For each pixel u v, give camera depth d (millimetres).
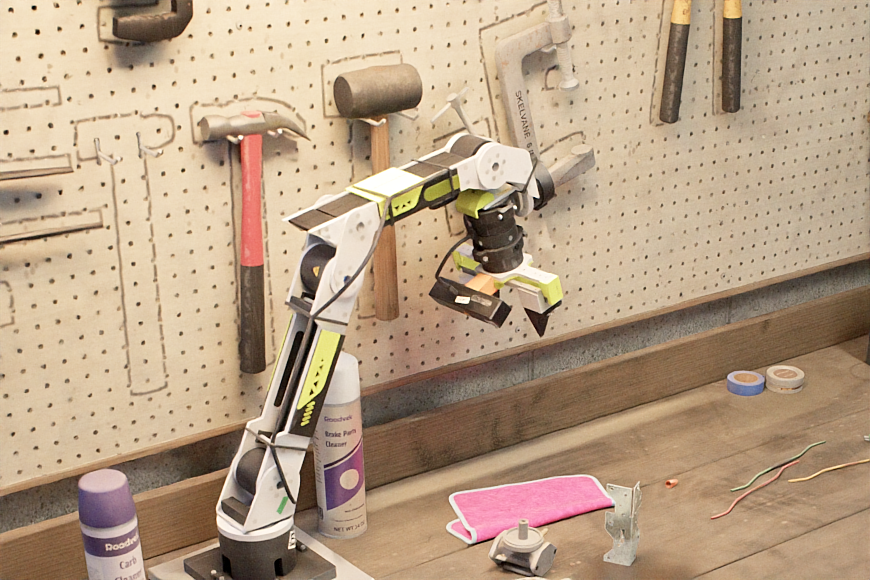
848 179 2489
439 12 1896
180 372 1895
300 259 1787
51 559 1876
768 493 2146
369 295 2017
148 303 1828
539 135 2072
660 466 2214
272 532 1830
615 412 2368
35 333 1757
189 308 1864
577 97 2083
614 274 2267
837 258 2557
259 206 1829
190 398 1920
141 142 1730
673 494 2139
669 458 2237
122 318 1815
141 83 1705
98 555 1745
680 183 2268
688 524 2065
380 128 1866
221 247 1855
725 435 2307
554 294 1927
